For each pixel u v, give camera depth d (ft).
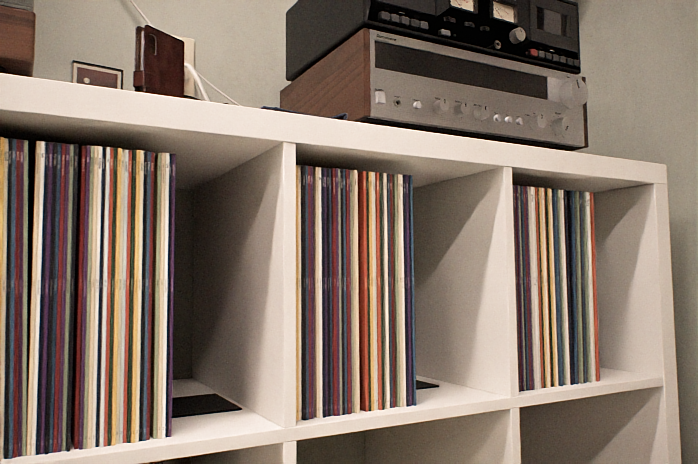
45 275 1.979
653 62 3.982
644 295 3.469
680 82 3.813
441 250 3.296
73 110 1.971
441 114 2.782
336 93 2.827
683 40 3.804
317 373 2.428
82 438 1.992
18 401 1.923
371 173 2.614
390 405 2.591
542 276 3.077
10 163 1.954
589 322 3.211
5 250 1.934
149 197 2.155
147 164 2.164
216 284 3.070
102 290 2.060
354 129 2.487
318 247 2.471
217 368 3.011
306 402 2.387
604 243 3.717
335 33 2.876
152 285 2.211
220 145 2.390
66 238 2.017
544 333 3.054
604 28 4.328
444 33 2.842
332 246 2.505
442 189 3.304
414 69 2.770
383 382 2.565
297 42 3.269
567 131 3.081
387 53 2.705
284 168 2.329
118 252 2.086
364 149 2.504
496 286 2.908
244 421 2.367
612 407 3.633
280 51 3.926
